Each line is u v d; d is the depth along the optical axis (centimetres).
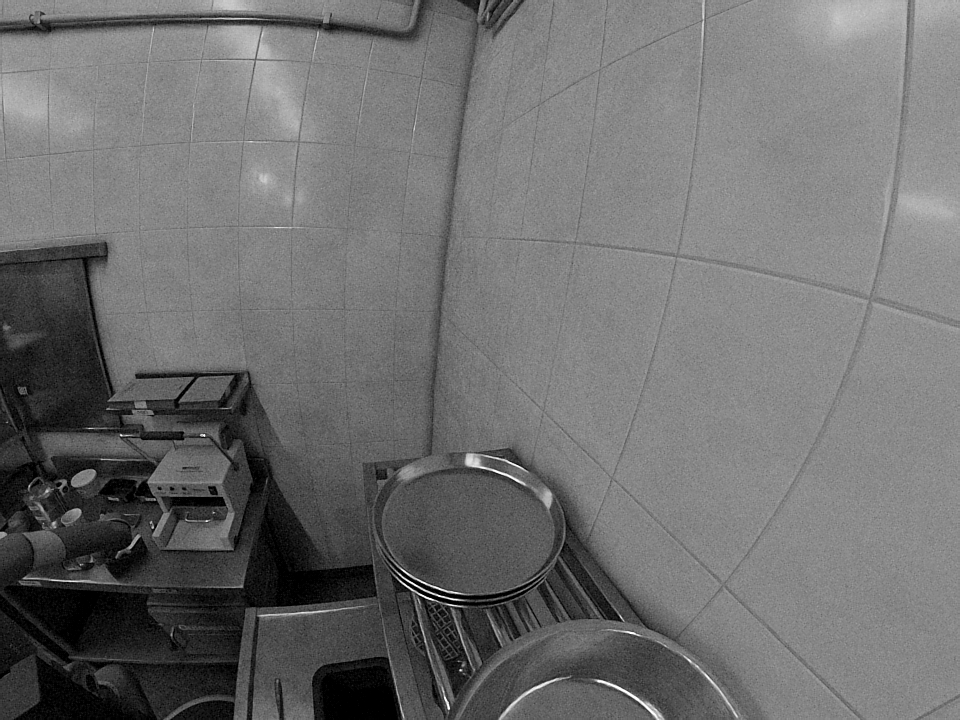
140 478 94.8
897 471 13.2
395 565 34.0
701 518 29.1
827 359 18.6
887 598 11.8
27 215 48.3
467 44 91.5
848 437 16.8
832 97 14.3
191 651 79.0
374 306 118.9
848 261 16.4
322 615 73.9
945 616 8.1
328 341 116.5
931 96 8.3
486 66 82.2
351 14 72.9
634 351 39.0
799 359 20.8
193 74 60.9
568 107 47.5
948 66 6.8
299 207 95.0
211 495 84.3
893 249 13.2
